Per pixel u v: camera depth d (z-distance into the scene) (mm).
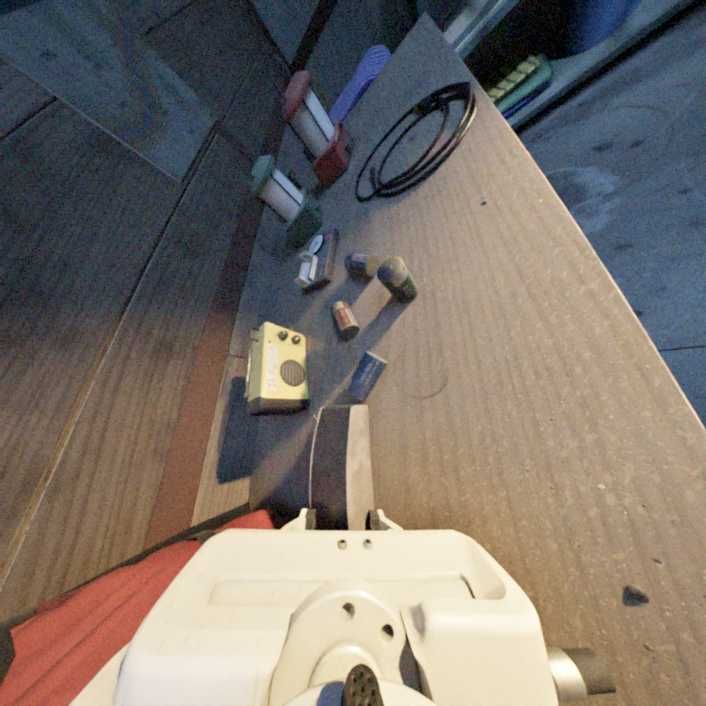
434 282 213
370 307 273
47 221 246
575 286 132
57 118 269
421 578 93
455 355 178
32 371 216
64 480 219
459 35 642
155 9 424
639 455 98
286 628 68
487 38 837
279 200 406
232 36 625
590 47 699
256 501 350
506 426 140
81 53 300
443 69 298
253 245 521
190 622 68
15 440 199
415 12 769
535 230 158
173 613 70
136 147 340
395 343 229
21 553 189
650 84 626
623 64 690
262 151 626
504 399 145
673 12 577
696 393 442
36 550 195
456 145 235
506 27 809
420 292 222
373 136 403
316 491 171
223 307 420
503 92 806
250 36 709
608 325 117
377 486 197
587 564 100
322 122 387
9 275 216
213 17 570
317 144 414
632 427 102
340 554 105
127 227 313
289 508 282
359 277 308
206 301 395
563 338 130
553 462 119
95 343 261
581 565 101
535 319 144
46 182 251
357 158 428
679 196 530
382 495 191
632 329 110
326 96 903
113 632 116
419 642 64
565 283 137
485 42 848
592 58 690
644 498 94
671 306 497
